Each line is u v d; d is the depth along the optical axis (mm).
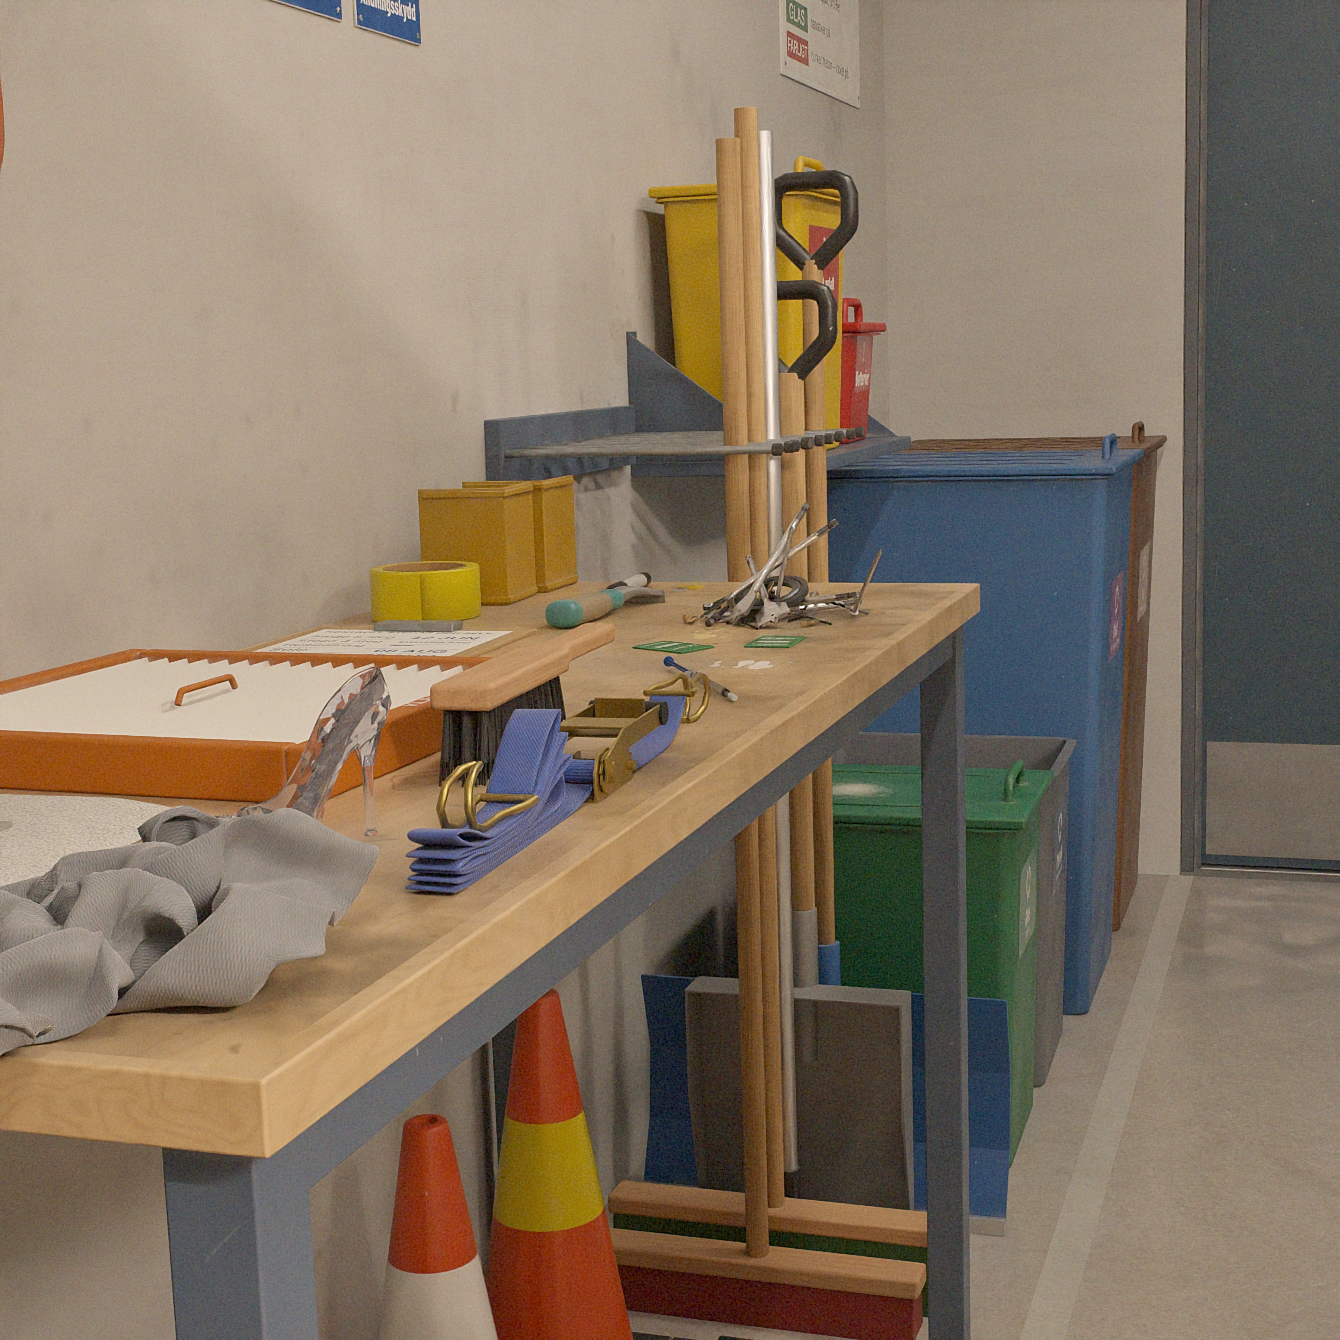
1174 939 3890
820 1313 2381
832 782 2975
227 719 1281
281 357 1879
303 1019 782
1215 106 4159
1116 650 3577
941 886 2128
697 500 3099
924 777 2115
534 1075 2105
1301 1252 2553
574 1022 2638
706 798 1213
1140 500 3867
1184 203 4142
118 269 1628
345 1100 819
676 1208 2502
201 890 842
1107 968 3727
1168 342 4185
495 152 2342
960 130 4251
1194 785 4357
